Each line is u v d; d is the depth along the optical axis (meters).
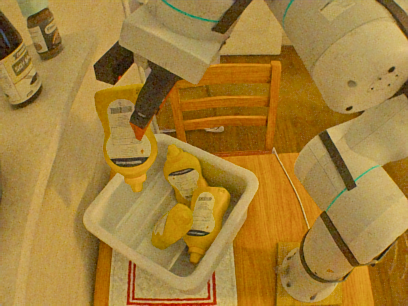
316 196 0.433
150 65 0.351
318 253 0.489
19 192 0.274
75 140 0.749
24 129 0.331
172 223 0.638
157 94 0.359
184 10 0.247
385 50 0.174
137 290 0.718
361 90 0.207
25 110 0.353
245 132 2.002
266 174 0.913
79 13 0.740
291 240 0.781
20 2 0.331
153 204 0.844
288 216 0.824
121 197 0.763
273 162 0.938
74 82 0.378
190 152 0.771
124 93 0.461
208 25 0.262
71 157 0.721
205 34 0.272
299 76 2.338
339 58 0.197
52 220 0.597
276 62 1.026
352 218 0.374
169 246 0.766
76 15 0.721
